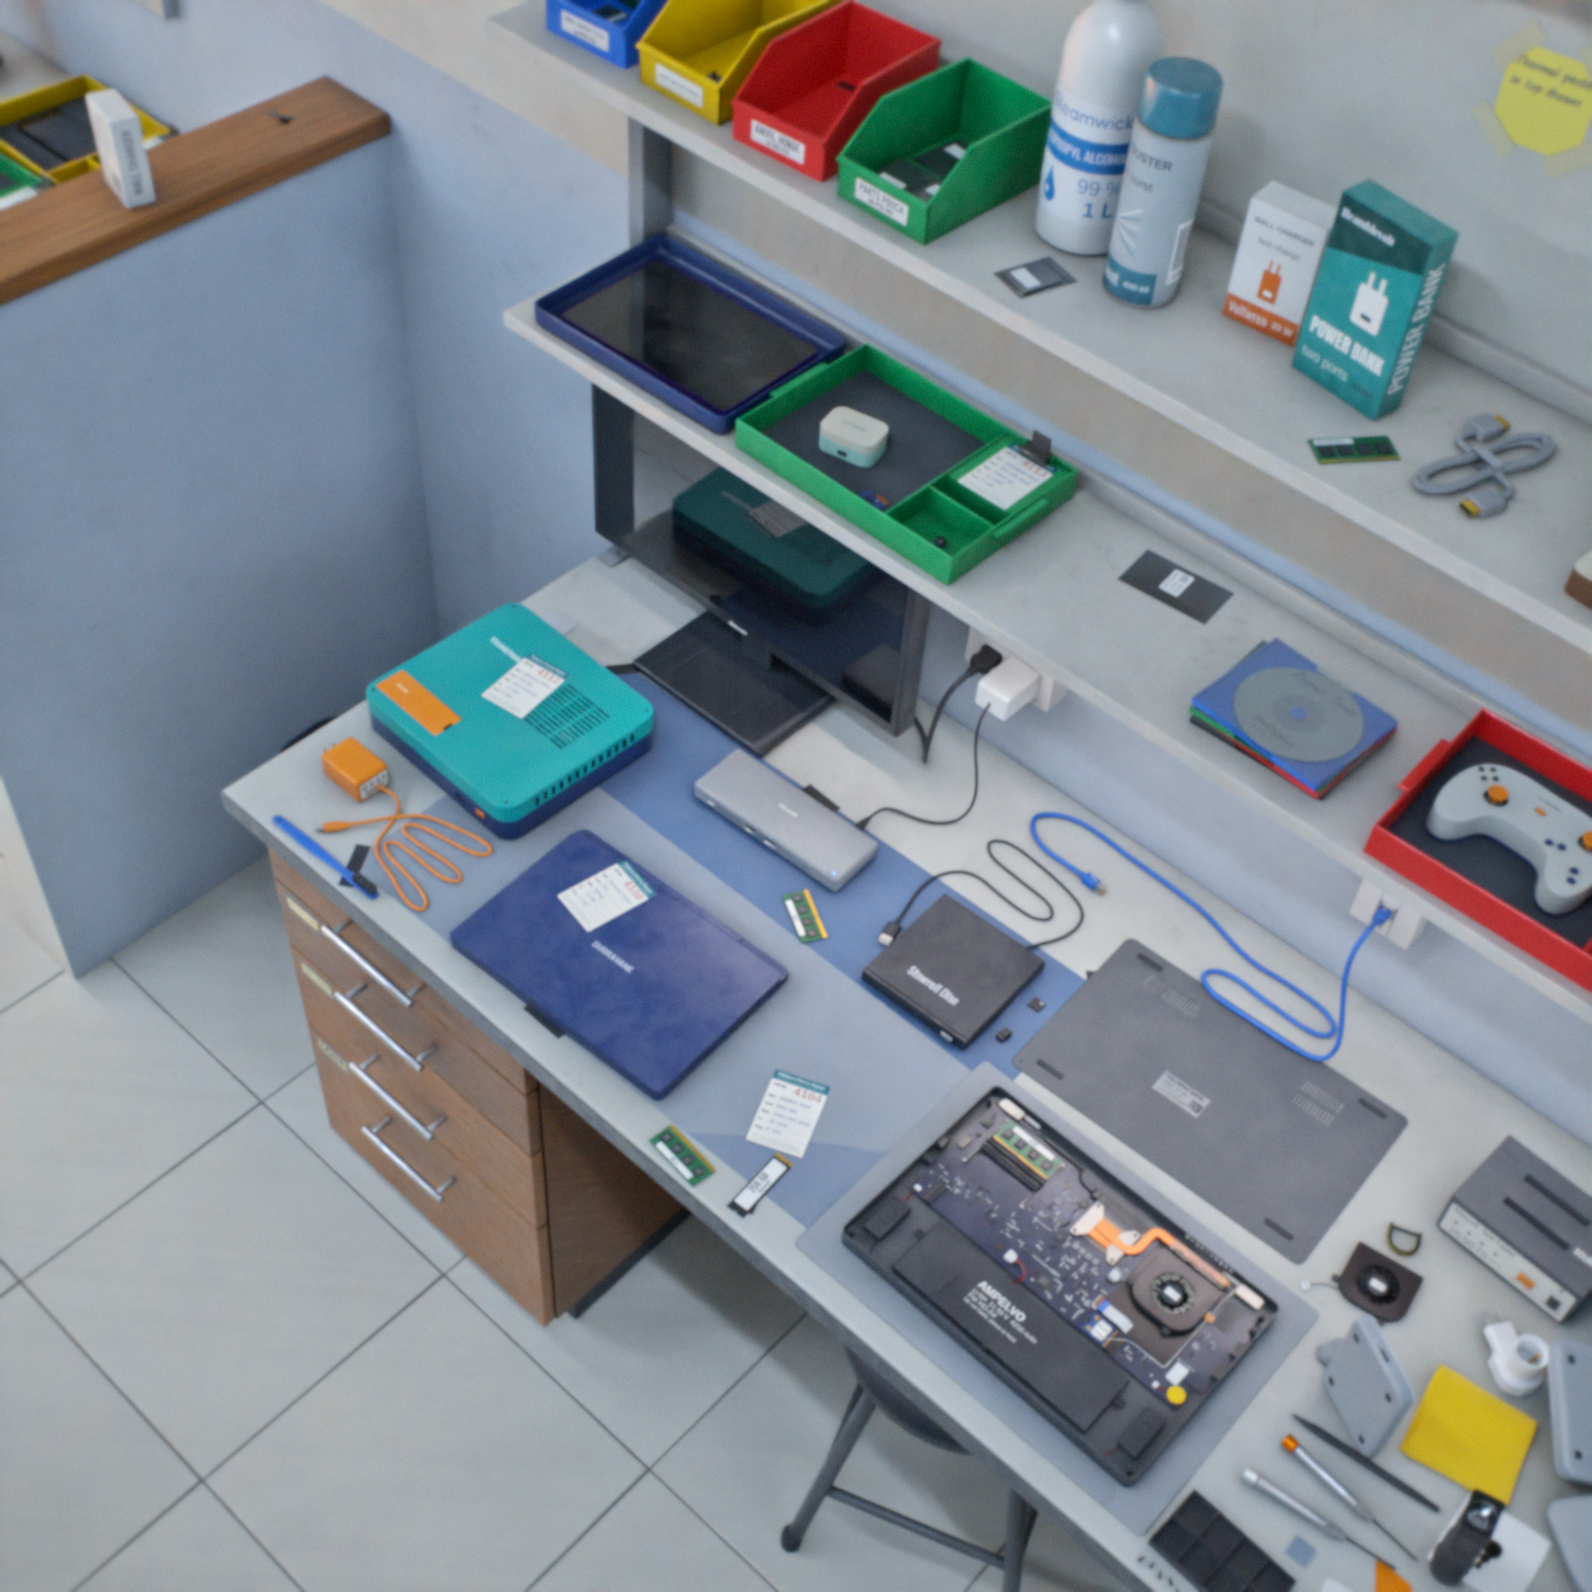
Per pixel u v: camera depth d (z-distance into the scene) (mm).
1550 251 1543
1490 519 1494
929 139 1782
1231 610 1903
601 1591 2439
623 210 2297
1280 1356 1855
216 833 3051
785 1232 1907
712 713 2346
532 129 2332
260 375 2606
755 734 2328
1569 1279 1864
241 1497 2484
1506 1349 1859
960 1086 2031
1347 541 1835
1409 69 1542
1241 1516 1752
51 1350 2594
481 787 2181
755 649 2390
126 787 2840
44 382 2350
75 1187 2754
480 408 2748
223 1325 2634
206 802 2993
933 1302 1852
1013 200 1745
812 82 1830
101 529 2541
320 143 2453
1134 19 1551
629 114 1825
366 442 2830
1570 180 1501
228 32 2668
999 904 2198
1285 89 1625
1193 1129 2017
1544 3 1443
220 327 2510
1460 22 1493
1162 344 1616
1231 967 2163
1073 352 1610
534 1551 2465
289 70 2616
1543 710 1786
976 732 2178
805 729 2356
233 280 2484
